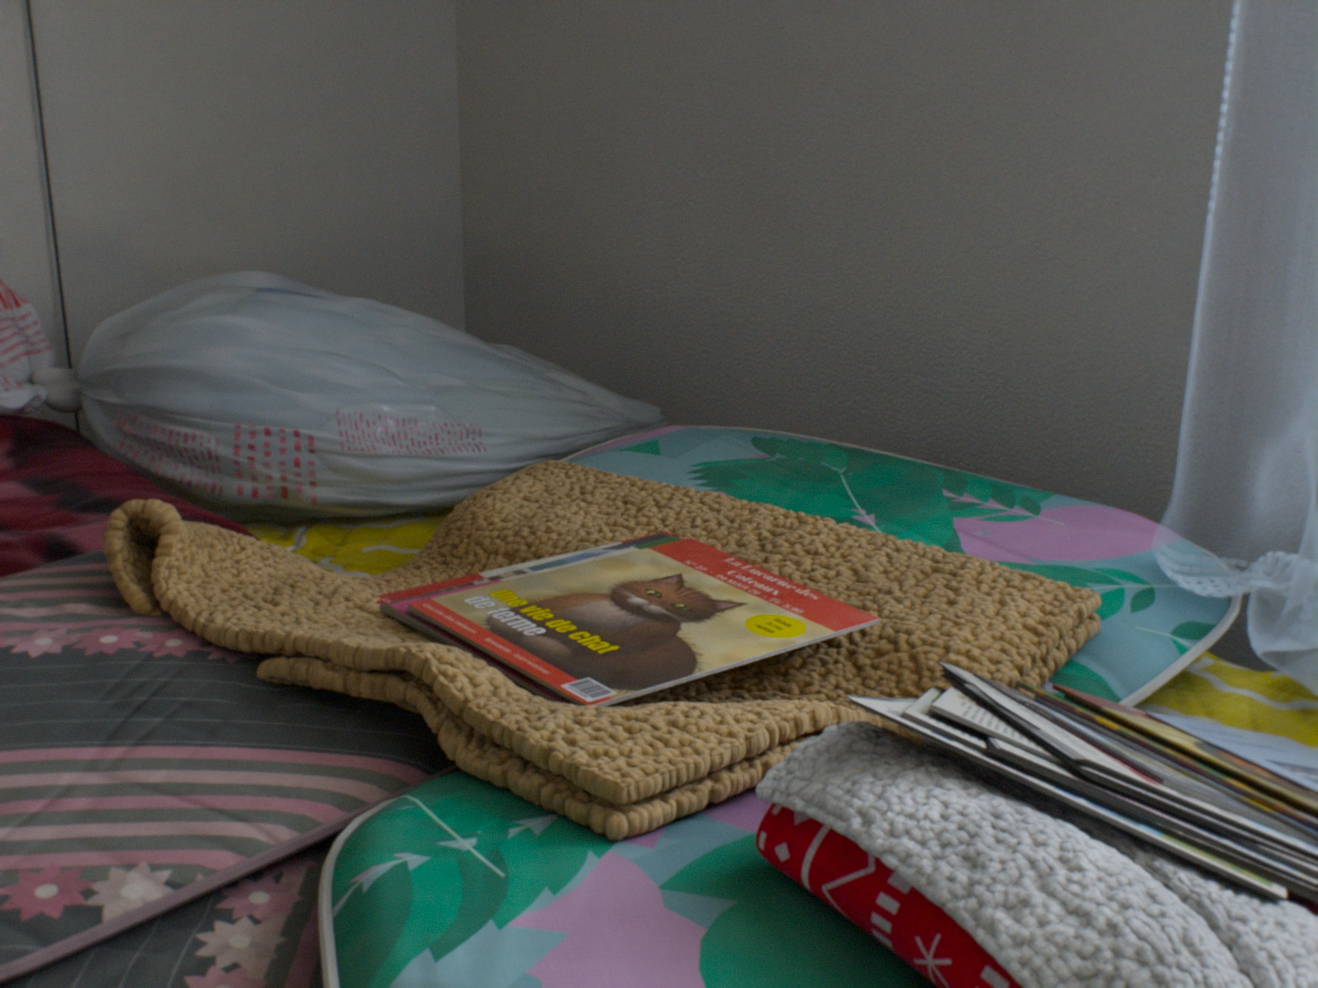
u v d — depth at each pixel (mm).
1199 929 794
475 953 868
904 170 1942
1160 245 1718
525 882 945
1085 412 1822
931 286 1944
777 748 1102
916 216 1942
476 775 1079
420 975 847
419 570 1616
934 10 1870
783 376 2146
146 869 1020
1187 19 1651
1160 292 1728
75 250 2204
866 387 2046
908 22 1900
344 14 2388
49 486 1695
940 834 857
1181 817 928
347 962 891
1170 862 861
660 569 1394
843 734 968
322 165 2414
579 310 2421
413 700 1140
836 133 2007
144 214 2255
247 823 1066
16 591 1366
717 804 1070
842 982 868
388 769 1131
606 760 1025
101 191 2210
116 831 1052
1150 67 1690
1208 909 824
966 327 1918
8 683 1213
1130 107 1714
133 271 2261
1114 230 1754
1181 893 838
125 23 2185
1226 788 1056
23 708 1178
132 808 1074
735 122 2126
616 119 2289
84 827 1054
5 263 2147
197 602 1309
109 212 2223
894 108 1936
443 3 2491
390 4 2433
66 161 2172
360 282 2495
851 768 922
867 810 886
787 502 1665
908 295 1972
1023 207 1832
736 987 851
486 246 2556
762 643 1260
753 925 911
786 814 957
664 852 988
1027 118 1807
